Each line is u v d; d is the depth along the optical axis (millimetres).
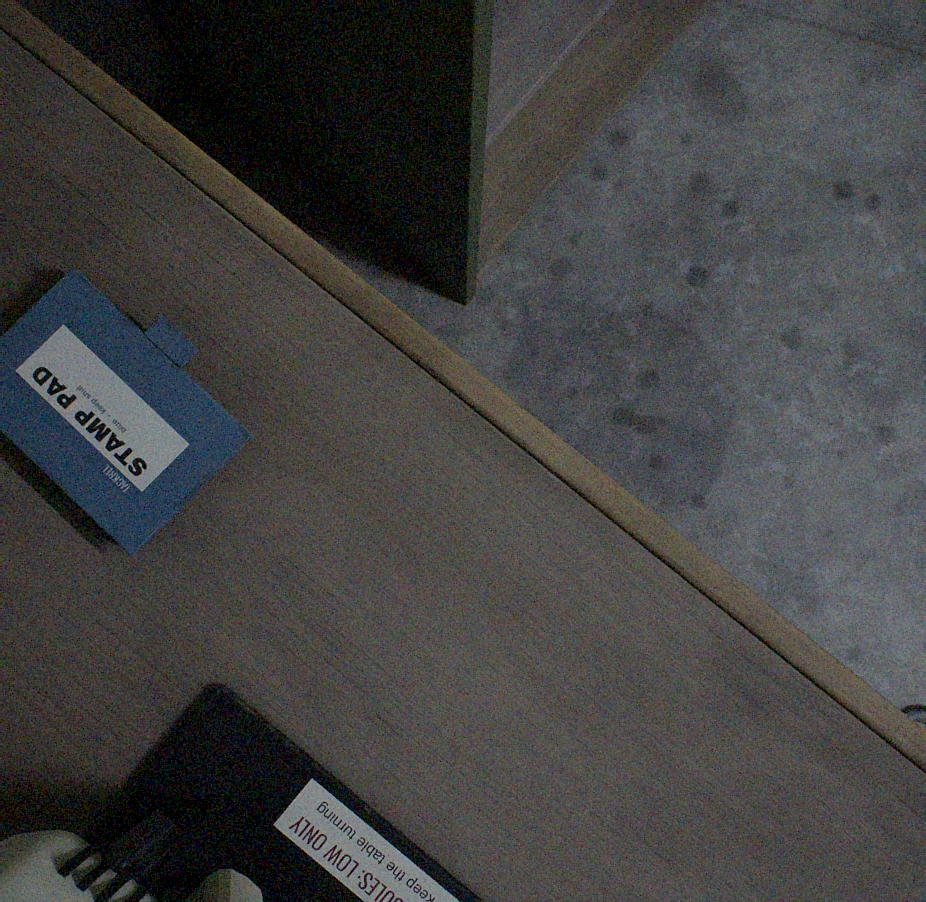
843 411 1441
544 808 496
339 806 487
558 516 512
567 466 515
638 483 1422
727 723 503
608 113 1371
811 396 1443
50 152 526
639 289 1453
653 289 1454
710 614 508
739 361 1445
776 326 1453
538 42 1005
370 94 982
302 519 508
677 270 1458
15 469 507
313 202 1455
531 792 496
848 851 497
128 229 522
